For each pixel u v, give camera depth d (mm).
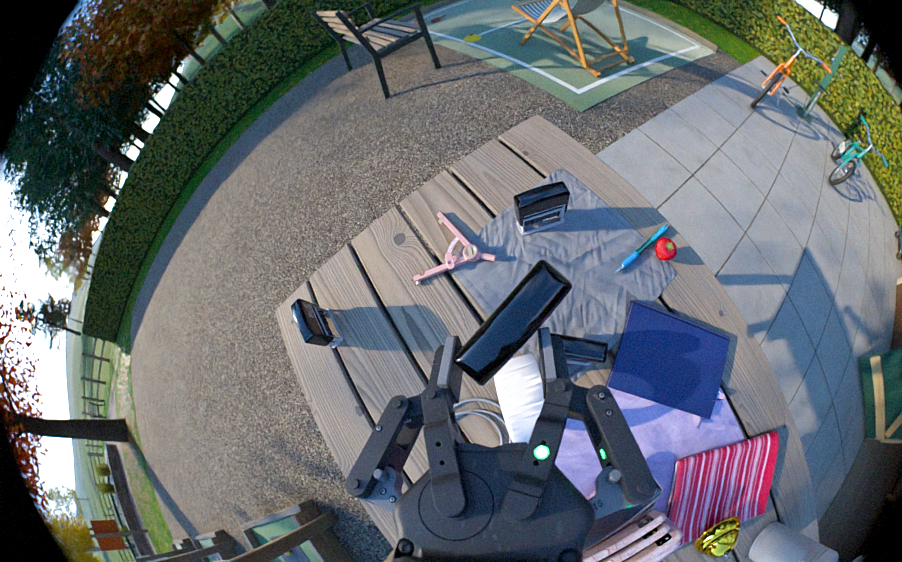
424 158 1520
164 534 1195
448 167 1456
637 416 307
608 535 243
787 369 704
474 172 476
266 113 2586
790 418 209
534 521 75
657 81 1357
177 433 1489
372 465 106
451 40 1991
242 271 1680
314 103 2197
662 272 352
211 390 1468
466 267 425
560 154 449
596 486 88
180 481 1339
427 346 404
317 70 2594
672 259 353
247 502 1143
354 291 461
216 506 1178
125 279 2727
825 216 744
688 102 1250
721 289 318
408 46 2151
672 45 1461
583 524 69
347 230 1494
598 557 201
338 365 429
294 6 1967
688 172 1128
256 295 1560
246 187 2047
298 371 444
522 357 302
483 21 2048
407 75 1910
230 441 1304
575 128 1359
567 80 1492
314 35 2592
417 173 1495
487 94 1595
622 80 1406
